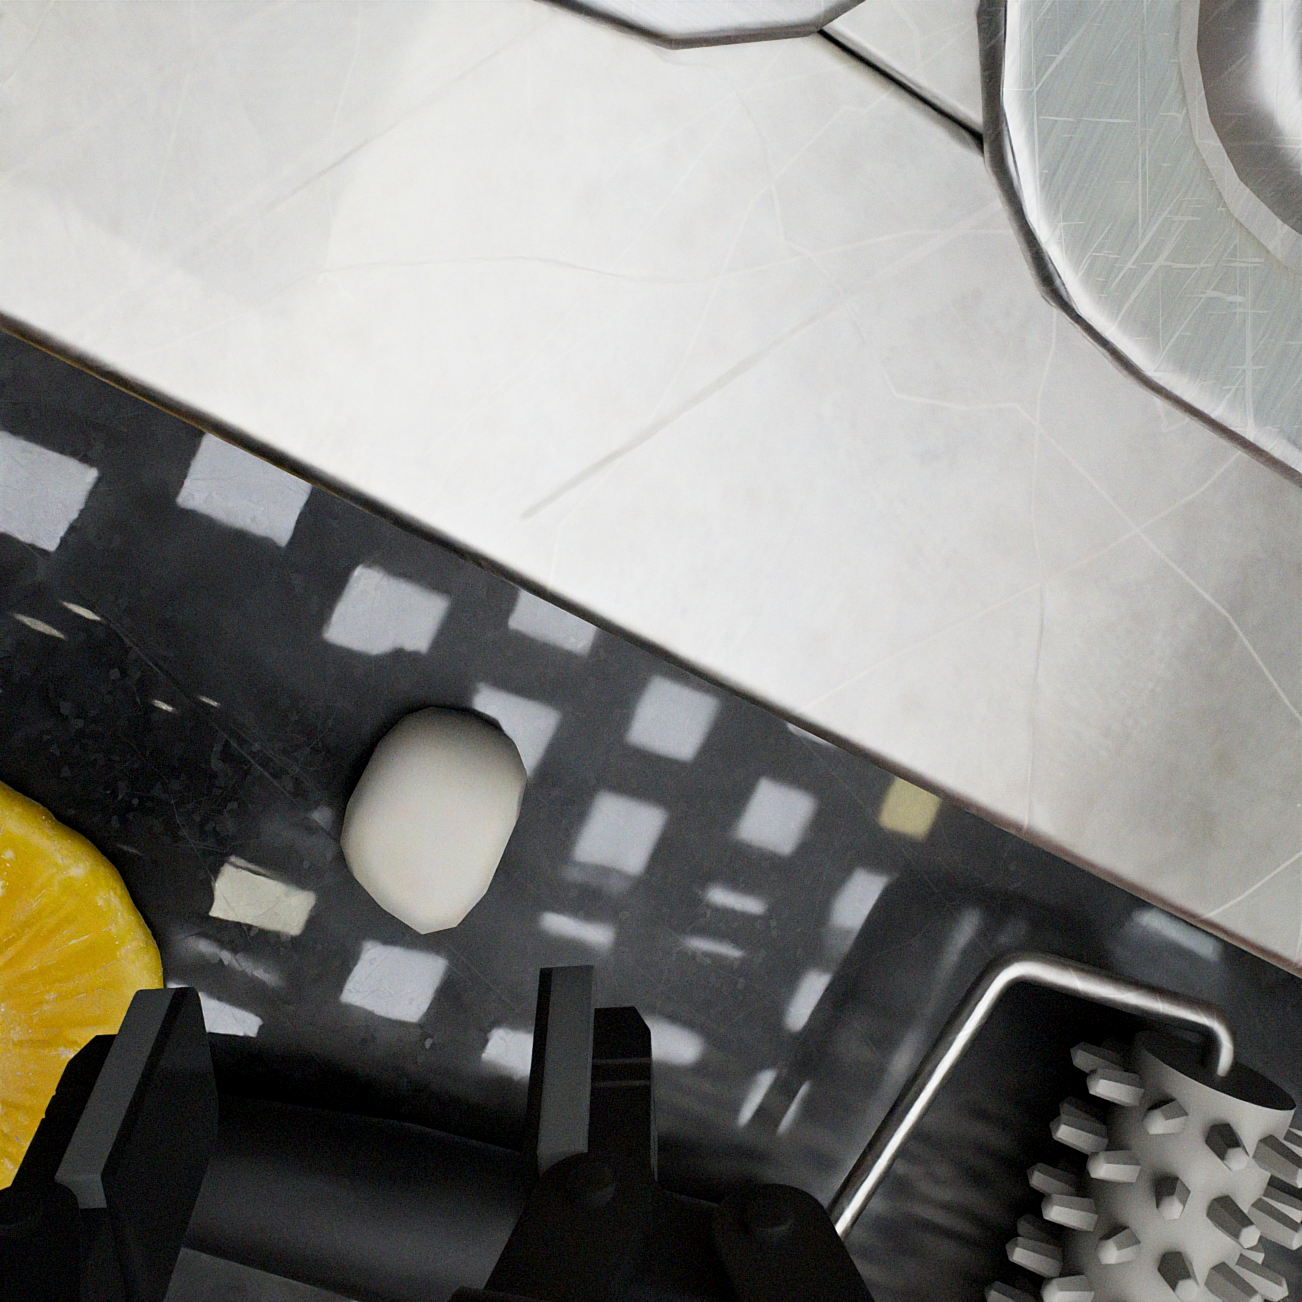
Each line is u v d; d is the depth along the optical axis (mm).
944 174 156
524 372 150
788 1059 320
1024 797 172
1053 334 162
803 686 163
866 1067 324
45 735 273
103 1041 223
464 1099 304
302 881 289
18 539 266
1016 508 165
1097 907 330
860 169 154
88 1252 190
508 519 153
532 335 150
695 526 157
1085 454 166
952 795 170
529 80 145
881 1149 304
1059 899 328
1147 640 172
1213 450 169
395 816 275
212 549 274
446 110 144
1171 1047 320
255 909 287
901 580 164
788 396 157
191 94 139
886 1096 327
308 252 143
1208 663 174
